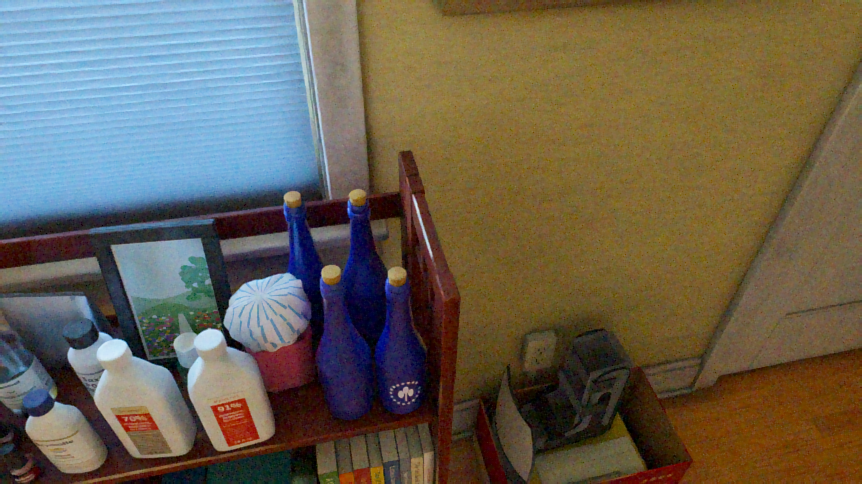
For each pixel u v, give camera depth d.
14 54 0.749
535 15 0.845
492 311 1.284
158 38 0.774
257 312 0.735
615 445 1.414
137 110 0.837
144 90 0.813
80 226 0.933
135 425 0.707
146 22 0.755
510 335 1.359
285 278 0.767
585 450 1.403
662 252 1.277
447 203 1.047
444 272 0.686
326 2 0.751
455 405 1.496
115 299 0.789
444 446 0.877
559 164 1.044
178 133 0.867
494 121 0.952
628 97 0.979
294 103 0.882
